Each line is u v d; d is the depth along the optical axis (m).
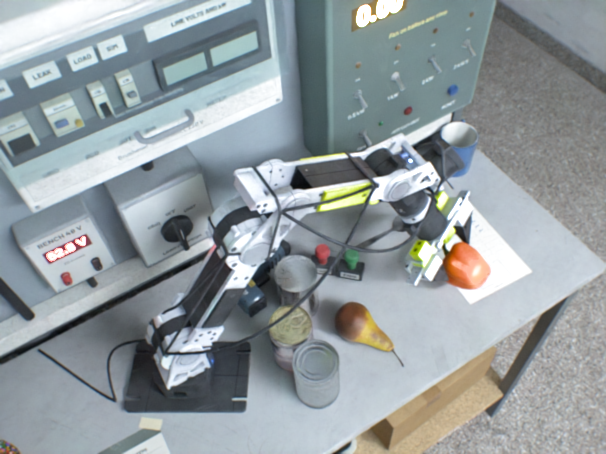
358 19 0.842
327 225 1.232
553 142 2.510
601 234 2.227
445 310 1.106
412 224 0.977
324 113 0.963
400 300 1.123
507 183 1.279
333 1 0.794
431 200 0.924
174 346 0.883
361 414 0.999
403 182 0.862
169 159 0.907
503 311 1.101
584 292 2.086
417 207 0.955
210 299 0.864
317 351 0.952
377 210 1.250
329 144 1.011
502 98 2.680
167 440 0.986
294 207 0.758
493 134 2.551
